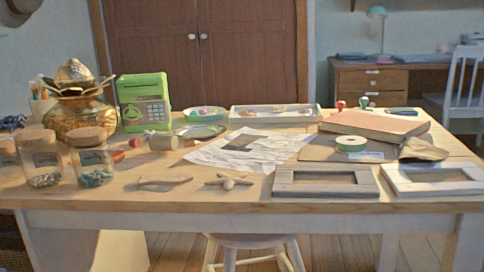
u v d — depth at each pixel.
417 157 0.889
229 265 1.223
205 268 1.479
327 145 1.084
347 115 1.232
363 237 1.887
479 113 2.446
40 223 0.933
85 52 2.372
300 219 0.856
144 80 1.221
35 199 0.861
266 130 1.247
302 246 1.846
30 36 1.844
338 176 0.890
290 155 1.036
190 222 0.887
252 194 0.838
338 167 0.912
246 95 2.520
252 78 2.476
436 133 1.146
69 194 0.874
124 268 1.486
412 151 0.963
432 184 0.804
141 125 1.271
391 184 0.833
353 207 0.789
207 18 2.364
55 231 1.051
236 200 0.815
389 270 1.592
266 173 0.935
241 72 2.470
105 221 0.910
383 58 2.612
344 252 1.781
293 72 2.430
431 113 3.035
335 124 1.174
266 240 1.178
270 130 1.245
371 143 1.082
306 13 2.268
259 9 2.322
